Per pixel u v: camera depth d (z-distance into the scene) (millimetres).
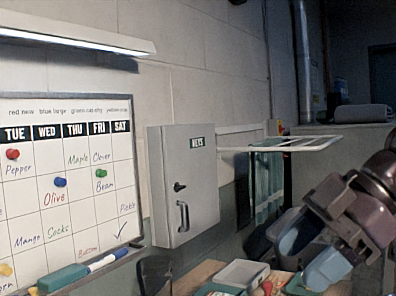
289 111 2148
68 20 728
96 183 780
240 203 1488
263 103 1747
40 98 653
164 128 906
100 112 794
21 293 599
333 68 3634
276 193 1466
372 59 3398
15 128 608
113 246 819
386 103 3456
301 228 387
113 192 826
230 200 1404
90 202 762
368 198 325
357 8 3424
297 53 2271
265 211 1346
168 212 925
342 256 323
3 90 583
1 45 596
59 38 590
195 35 1191
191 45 1167
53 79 698
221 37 1362
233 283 948
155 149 928
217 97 1321
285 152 2056
